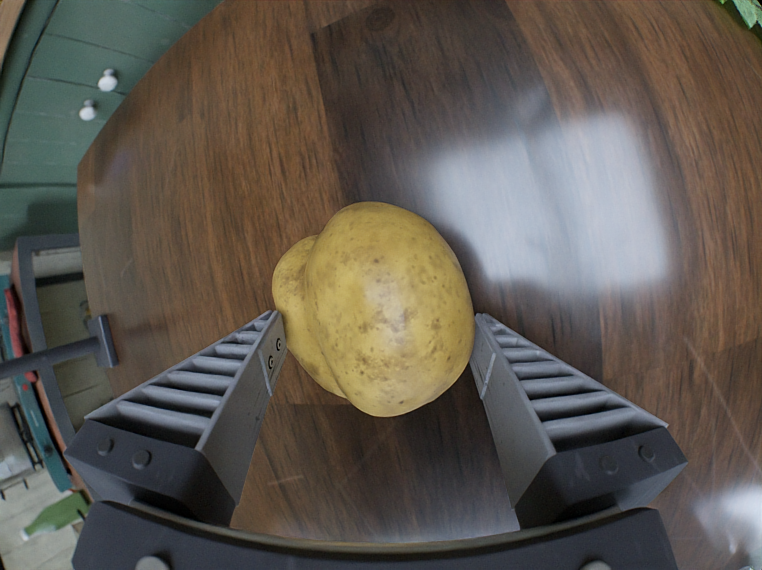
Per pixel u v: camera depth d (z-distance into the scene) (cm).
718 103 7.4
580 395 6.9
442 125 12.9
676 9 6.9
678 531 10.0
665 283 10.2
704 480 9.4
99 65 29.6
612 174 10.5
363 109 14.1
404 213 9.7
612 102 9.9
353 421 16.8
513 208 12.4
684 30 7.1
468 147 12.6
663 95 8.7
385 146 14.0
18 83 21.2
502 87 11.6
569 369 8.0
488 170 12.5
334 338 9.3
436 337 8.4
